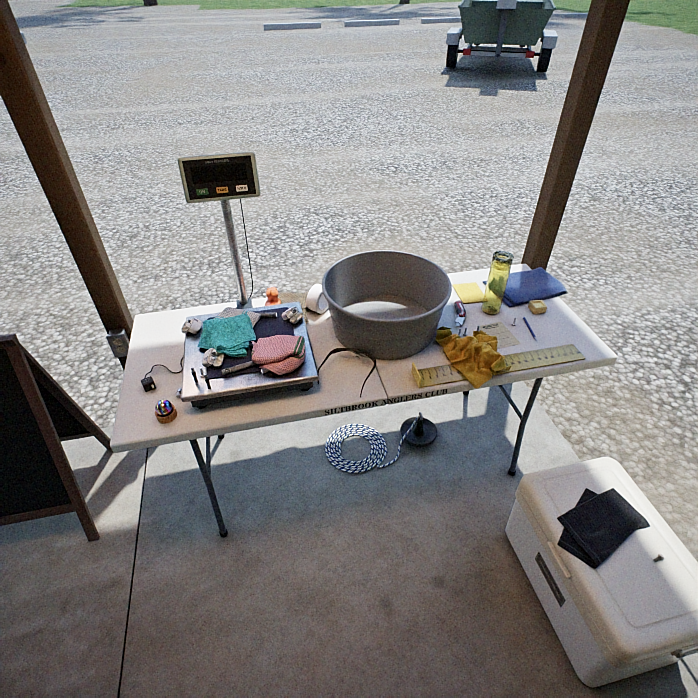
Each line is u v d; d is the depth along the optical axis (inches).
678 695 59.72
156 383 61.33
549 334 68.69
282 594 69.14
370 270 73.16
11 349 60.20
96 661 62.78
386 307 73.30
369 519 78.08
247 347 60.58
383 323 58.63
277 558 73.19
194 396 55.10
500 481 83.48
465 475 84.45
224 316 64.93
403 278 73.37
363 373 62.61
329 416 95.07
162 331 69.53
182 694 59.99
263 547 74.53
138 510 79.46
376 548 74.34
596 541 59.11
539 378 70.57
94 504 80.34
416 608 67.63
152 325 70.63
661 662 58.42
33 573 71.58
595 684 58.96
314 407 58.07
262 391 58.05
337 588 69.76
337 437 90.57
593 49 63.54
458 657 62.98
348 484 83.13
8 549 74.43
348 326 62.25
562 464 86.15
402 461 86.77
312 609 67.58
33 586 70.13
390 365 63.78
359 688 60.40
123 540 75.48
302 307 72.74
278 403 58.59
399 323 58.68
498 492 81.82
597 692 59.99
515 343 67.15
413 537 75.69
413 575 71.15
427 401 98.08
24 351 61.56
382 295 75.68
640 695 59.74
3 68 50.64
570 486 65.66
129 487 82.83
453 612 67.21
